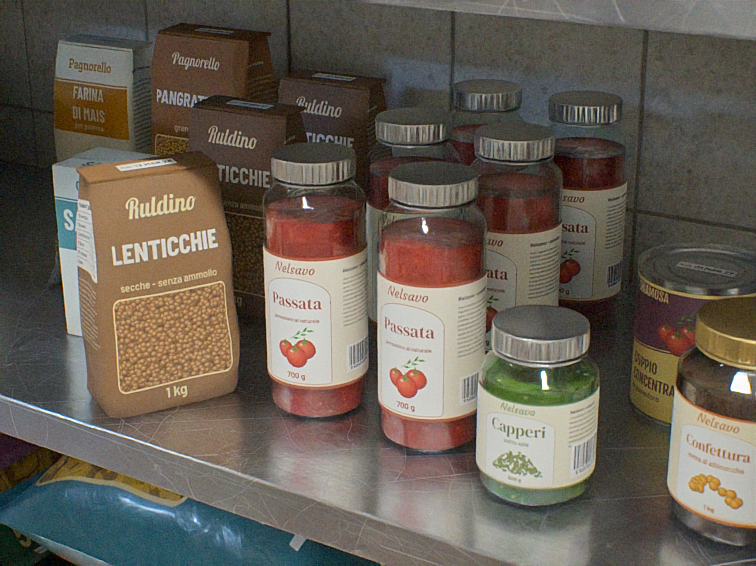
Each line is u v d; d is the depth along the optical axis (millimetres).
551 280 1045
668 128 1220
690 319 958
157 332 1004
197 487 963
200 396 1041
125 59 1391
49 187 1593
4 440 1428
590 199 1125
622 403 1037
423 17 1324
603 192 1125
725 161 1201
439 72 1333
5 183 1610
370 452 964
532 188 1039
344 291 978
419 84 1350
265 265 991
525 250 1022
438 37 1321
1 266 1336
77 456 1027
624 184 1141
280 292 980
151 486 1194
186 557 1159
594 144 1162
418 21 1328
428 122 1056
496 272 1031
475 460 952
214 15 1465
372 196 1086
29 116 1672
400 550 876
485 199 1019
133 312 991
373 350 1135
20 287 1280
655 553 836
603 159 1118
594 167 1118
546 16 704
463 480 925
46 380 1082
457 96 1168
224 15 1457
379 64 1368
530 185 1046
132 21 1532
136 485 1201
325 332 983
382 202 1075
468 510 887
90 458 1019
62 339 1161
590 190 1122
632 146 1245
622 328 1177
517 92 1165
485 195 1022
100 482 1223
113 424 1008
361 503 896
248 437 987
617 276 1168
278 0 1412
